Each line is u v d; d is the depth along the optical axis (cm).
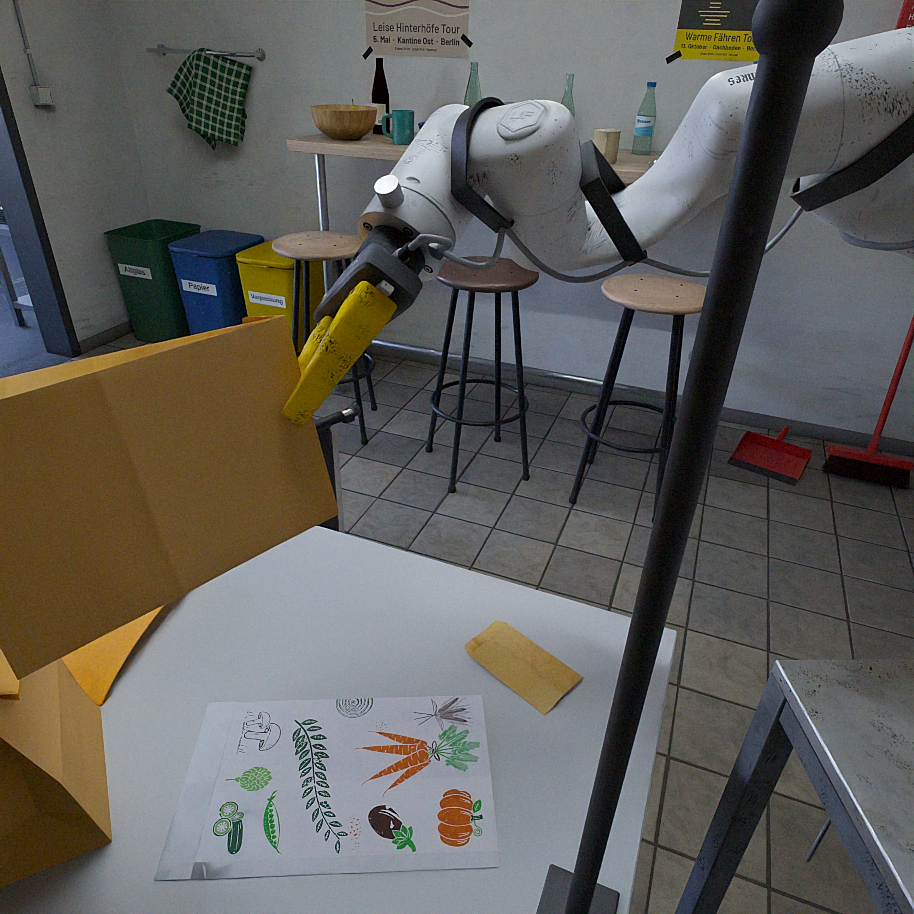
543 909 54.6
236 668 75.8
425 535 211.5
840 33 209.7
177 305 324.0
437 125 54.2
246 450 45.4
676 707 159.4
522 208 52.6
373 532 211.9
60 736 57.0
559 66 242.3
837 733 55.3
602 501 230.2
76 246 305.7
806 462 248.7
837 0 21.6
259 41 278.0
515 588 88.3
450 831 60.6
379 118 258.8
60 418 37.6
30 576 37.9
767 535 217.1
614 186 60.0
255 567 90.2
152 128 316.4
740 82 47.6
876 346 248.2
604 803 45.0
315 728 69.2
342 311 46.2
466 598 86.4
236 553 46.1
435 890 56.7
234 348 43.7
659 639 37.2
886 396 234.4
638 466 250.1
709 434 30.2
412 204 51.3
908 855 47.0
